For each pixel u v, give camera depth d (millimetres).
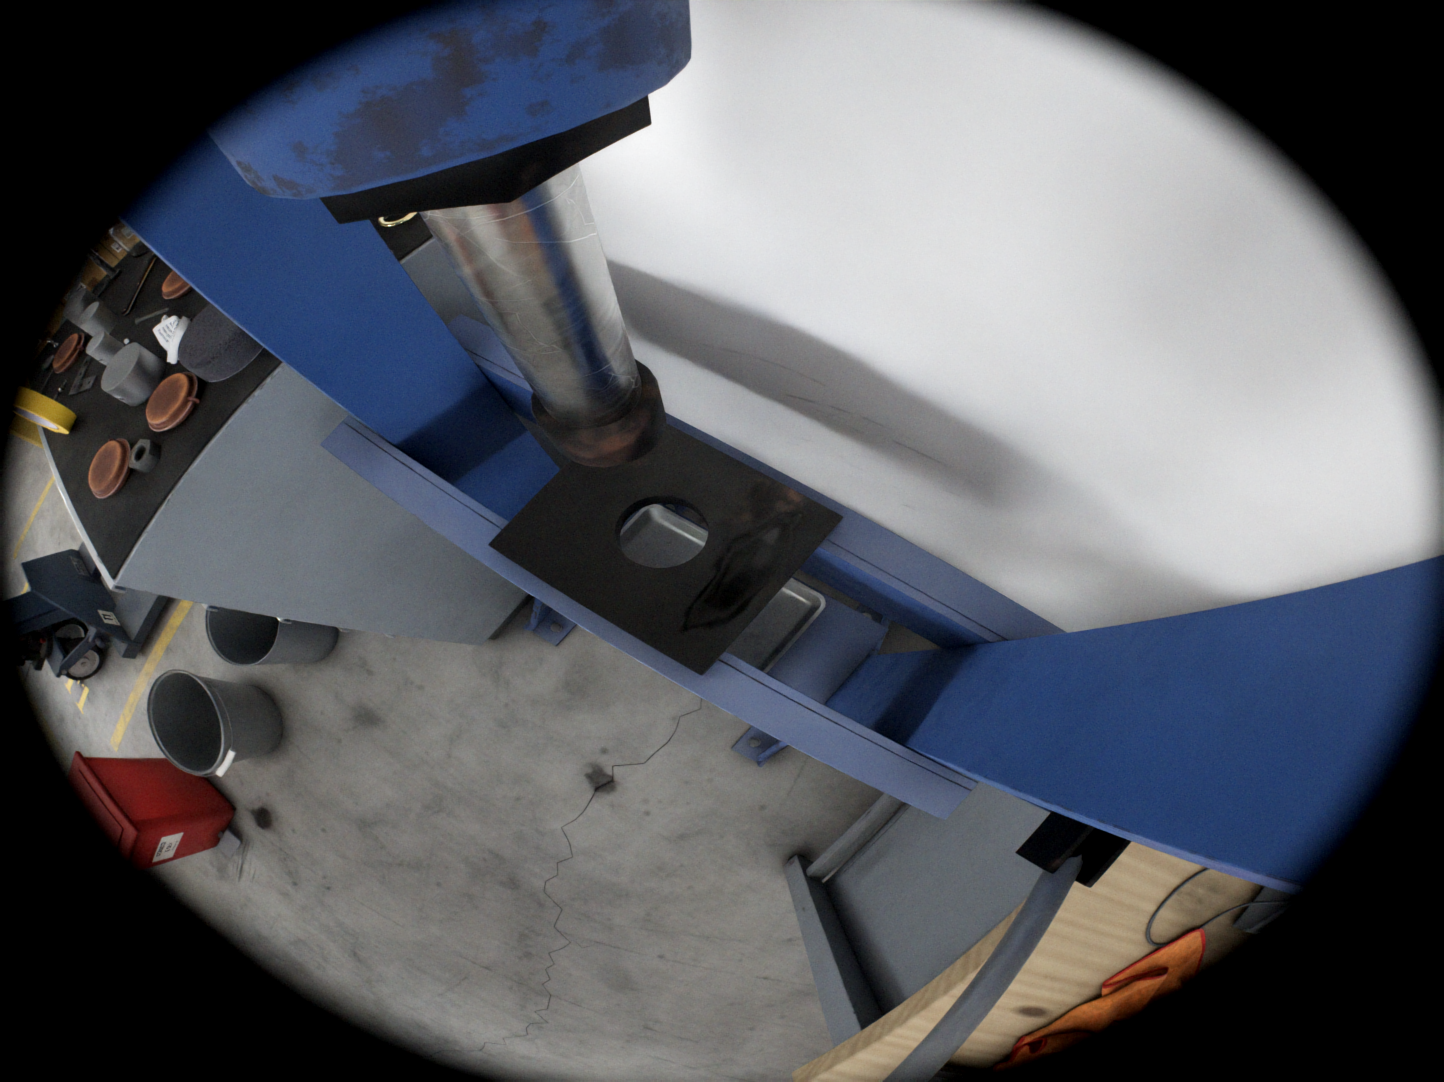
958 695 384
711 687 408
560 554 414
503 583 1133
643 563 852
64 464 380
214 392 393
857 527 439
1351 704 89
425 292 481
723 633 399
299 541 565
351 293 311
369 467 455
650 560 853
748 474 430
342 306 313
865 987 539
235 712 1057
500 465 633
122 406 396
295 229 237
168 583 413
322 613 680
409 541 762
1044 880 255
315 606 658
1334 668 104
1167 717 166
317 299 291
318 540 593
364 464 456
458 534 439
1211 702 149
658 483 428
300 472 505
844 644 821
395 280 334
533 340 142
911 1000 380
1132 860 391
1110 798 159
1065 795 185
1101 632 265
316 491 543
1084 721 217
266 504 487
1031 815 662
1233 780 113
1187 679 171
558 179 93
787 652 818
